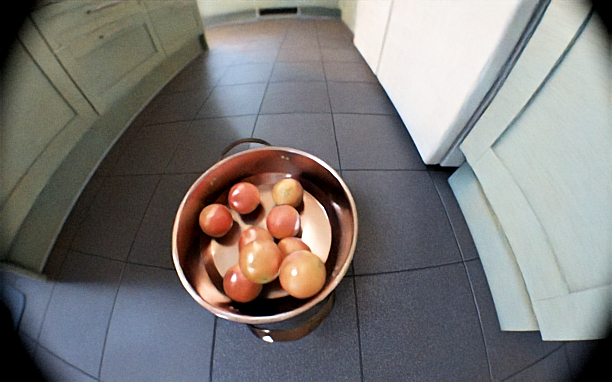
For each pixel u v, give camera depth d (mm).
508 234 274
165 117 746
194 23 1075
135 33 620
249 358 289
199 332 309
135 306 321
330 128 675
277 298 358
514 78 240
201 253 388
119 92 604
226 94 836
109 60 525
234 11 1940
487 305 327
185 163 577
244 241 355
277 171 519
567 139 168
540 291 192
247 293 308
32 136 289
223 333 313
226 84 903
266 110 744
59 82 344
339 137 647
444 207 488
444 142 445
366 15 891
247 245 305
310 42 1341
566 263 163
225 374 267
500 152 301
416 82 527
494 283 339
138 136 674
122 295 329
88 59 433
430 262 400
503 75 279
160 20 755
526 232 236
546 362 219
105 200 483
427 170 568
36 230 320
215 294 313
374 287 374
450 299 346
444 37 365
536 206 225
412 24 488
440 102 426
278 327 327
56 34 290
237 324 326
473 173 434
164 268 382
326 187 465
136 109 771
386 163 580
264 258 286
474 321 311
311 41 1360
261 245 301
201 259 377
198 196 411
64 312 271
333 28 1700
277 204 447
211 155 596
